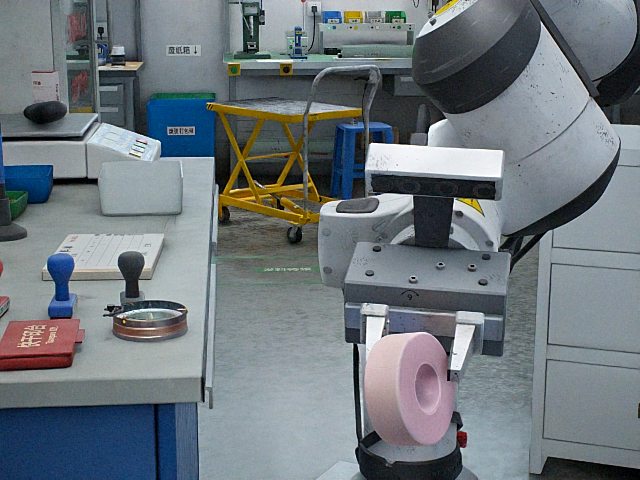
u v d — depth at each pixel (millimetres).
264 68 6516
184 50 7197
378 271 750
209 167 2179
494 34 778
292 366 3794
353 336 761
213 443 3169
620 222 2757
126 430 1061
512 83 790
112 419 1057
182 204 1825
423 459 1286
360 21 7031
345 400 3491
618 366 2846
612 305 2808
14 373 1048
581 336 2851
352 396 3524
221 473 2979
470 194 742
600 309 2820
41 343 1082
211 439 3197
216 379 3672
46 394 1036
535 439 2951
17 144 1962
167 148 6612
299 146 6007
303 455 3090
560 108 803
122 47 6785
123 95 6591
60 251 1450
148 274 1369
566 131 807
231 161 6666
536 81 794
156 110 6548
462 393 3551
